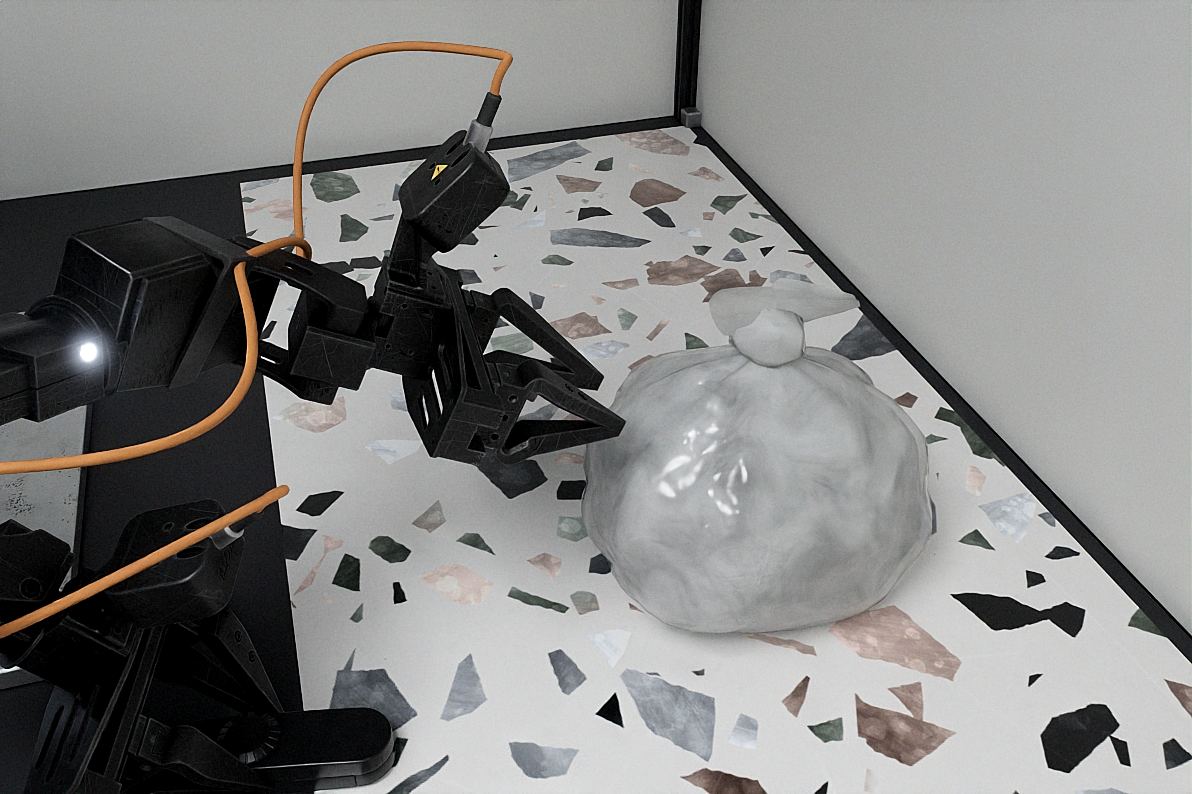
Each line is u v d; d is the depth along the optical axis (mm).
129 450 389
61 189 1136
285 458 797
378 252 1037
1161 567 676
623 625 670
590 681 636
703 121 1260
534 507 754
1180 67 595
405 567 710
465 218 523
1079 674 639
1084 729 609
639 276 1000
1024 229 745
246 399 855
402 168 1181
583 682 636
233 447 809
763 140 1115
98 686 508
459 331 544
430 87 1189
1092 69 658
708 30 1200
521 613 678
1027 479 777
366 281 994
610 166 1184
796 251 1035
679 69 1254
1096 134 664
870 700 625
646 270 1008
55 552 502
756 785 582
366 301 539
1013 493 764
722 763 593
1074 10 663
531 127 1250
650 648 656
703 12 1204
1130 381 674
